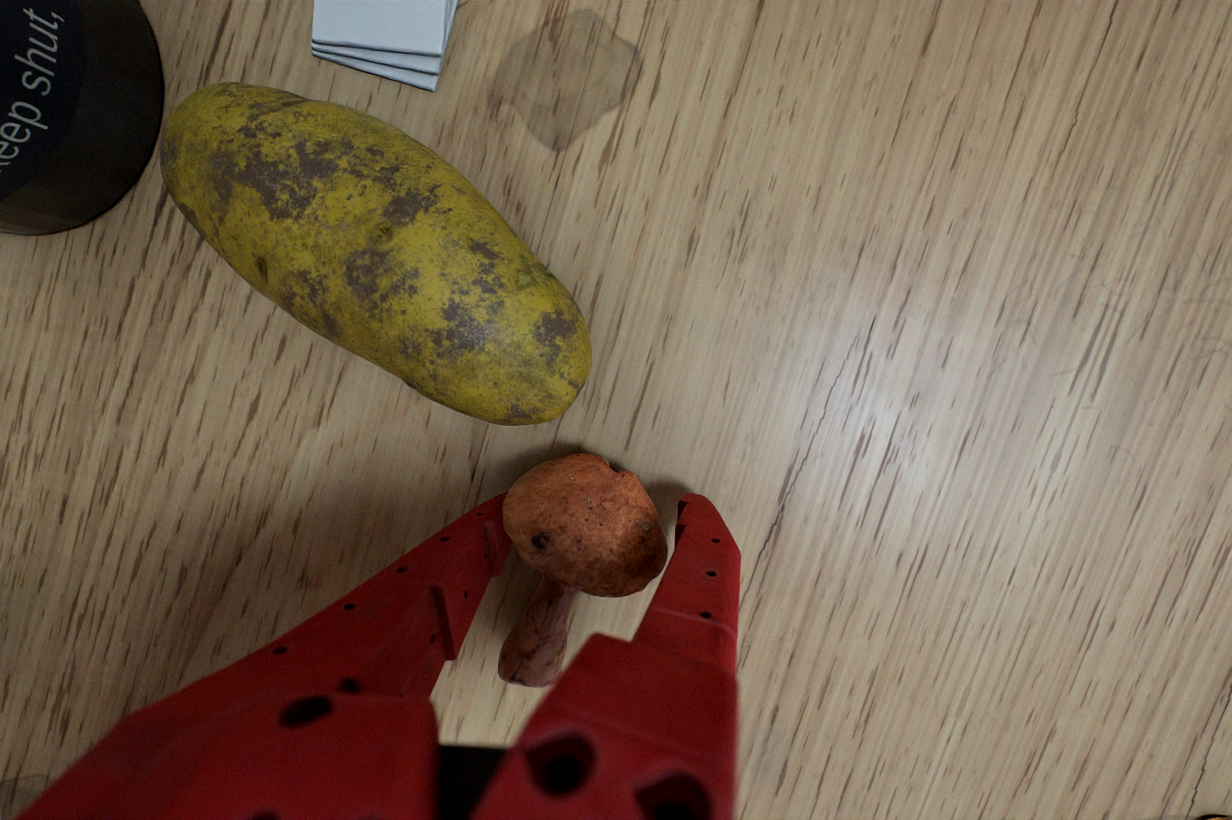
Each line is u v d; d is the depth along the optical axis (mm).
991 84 113
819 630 124
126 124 113
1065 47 111
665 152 117
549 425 123
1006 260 115
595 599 125
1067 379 117
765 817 128
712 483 122
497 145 118
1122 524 119
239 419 126
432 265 87
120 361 126
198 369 125
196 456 127
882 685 124
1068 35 111
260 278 94
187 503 128
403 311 87
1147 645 121
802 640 124
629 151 117
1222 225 113
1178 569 119
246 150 87
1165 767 123
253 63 119
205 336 124
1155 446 117
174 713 52
